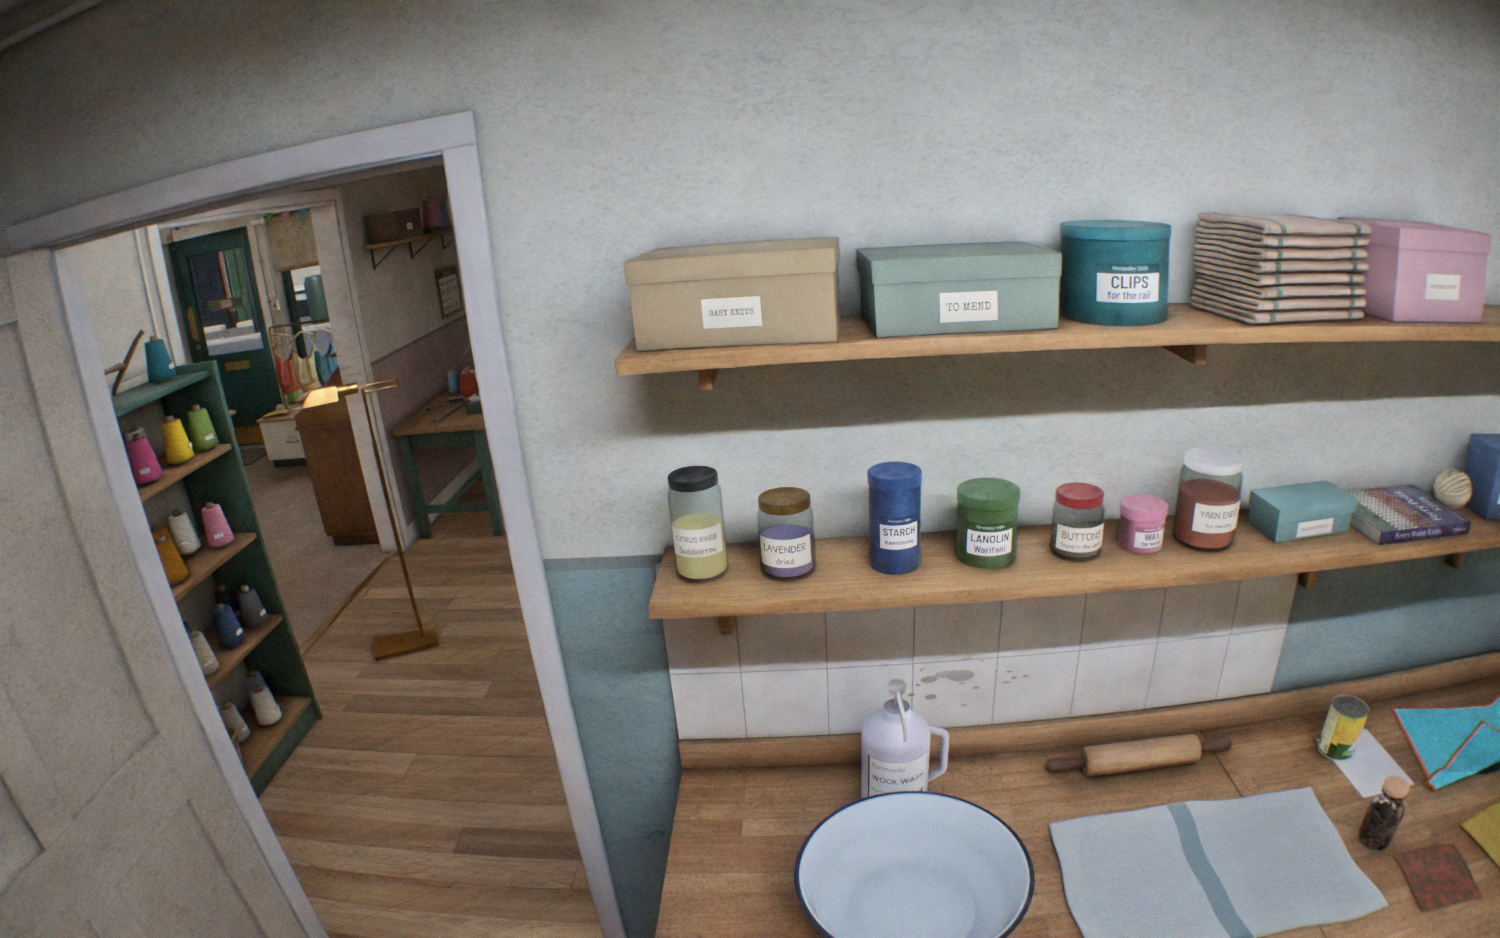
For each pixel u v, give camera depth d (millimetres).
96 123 1149
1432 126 990
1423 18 928
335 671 3516
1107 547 1187
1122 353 1180
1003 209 1122
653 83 1096
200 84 1122
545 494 1333
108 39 1095
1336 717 1219
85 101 1135
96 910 1206
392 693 3331
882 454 1268
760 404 1254
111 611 1387
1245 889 1022
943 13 1030
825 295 1001
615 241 1181
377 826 2555
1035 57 1040
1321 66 988
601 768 1533
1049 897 1099
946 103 1075
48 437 1252
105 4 1072
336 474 4722
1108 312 1003
